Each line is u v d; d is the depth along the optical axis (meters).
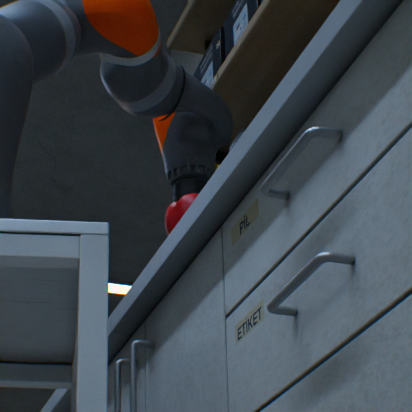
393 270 0.929
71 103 4.308
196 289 1.420
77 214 5.135
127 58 1.979
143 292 1.555
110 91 2.092
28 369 1.614
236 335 1.260
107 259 1.239
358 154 1.024
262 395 1.163
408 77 0.949
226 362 1.283
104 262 1.236
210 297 1.365
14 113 1.518
